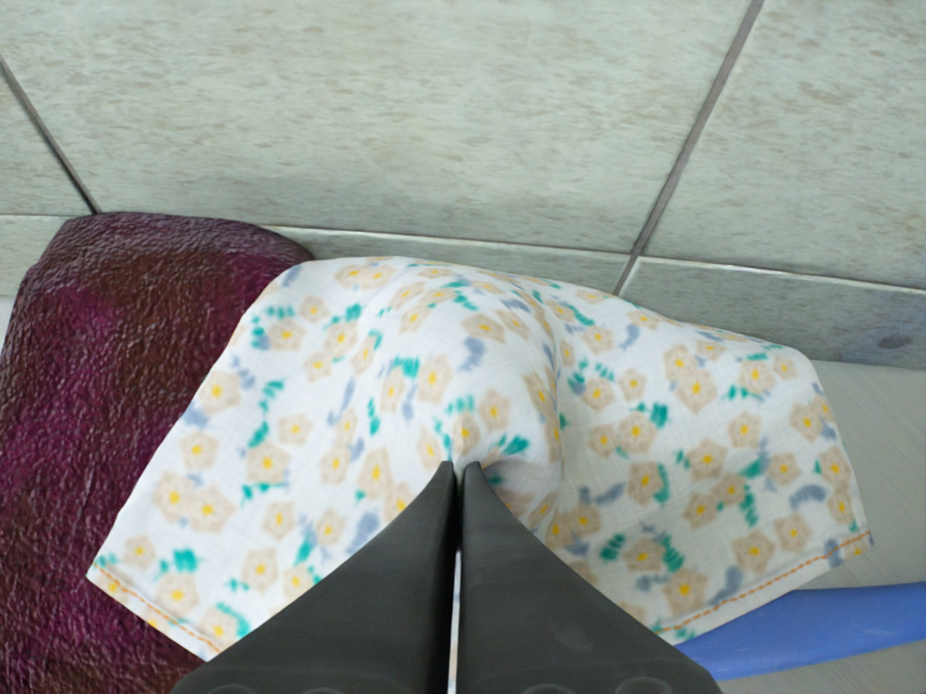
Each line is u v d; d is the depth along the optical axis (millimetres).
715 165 253
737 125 231
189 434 199
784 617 175
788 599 178
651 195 275
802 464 202
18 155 270
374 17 202
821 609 174
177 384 213
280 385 213
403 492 175
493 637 64
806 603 176
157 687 177
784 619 175
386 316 206
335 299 228
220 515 196
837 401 226
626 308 249
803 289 332
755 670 173
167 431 207
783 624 174
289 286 226
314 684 55
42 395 208
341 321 222
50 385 210
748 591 180
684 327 247
